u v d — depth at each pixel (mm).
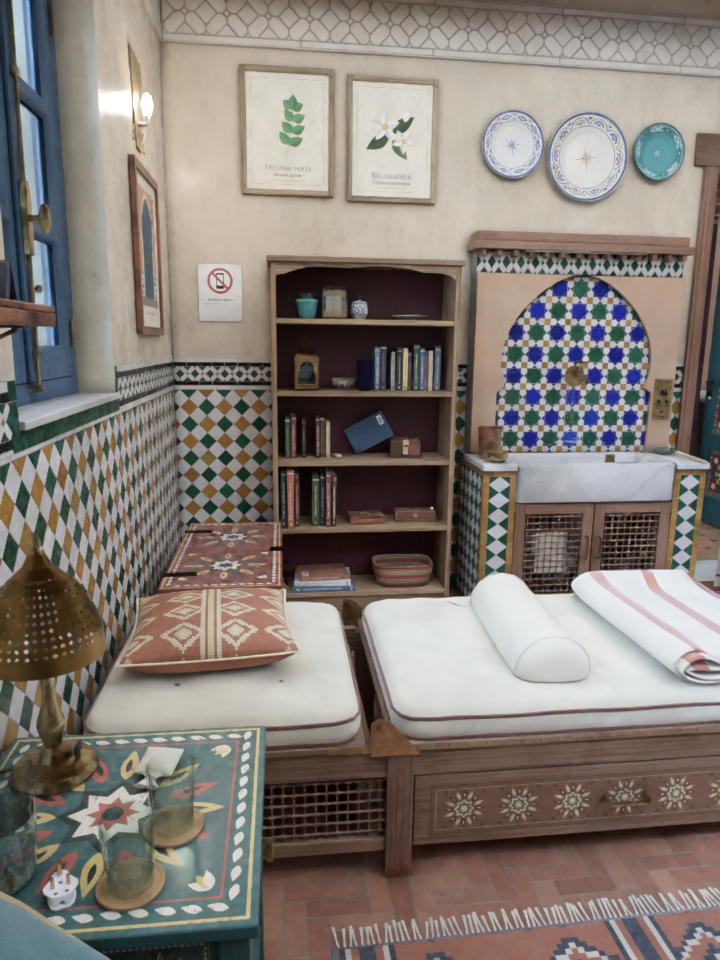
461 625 2071
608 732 1653
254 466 3377
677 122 3281
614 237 3232
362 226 3209
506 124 3175
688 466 3168
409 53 3070
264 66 3005
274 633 1757
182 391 3264
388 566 3517
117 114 2168
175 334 3208
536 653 1711
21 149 1582
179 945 872
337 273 3224
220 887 911
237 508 3411
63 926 846
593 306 3314
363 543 3509
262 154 3086
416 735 1605
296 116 3070
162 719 1542
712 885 1644
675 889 1632
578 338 3337
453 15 3059
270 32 2987
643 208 3346
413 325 3077
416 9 3037
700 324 3481
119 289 2174
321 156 3117
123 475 2197
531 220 3295
